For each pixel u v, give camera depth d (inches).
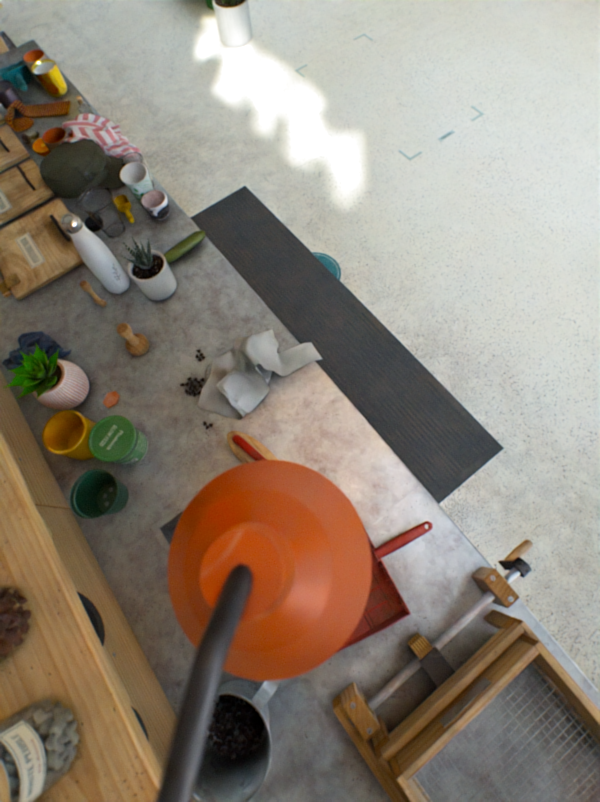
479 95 103.36
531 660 24.15
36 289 44.62
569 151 94.46
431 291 82.66
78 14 129.17
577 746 27.44
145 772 15.84
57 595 18.44
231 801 24.05
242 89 109.91
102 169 47.77
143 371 40.43
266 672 10.73
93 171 46.97
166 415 38.56
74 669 17.31
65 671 17.31
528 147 95.70
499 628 28.52
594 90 101.68
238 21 111.10
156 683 30.31
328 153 98.90
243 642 9.35
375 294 83.21
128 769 15.91
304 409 37.92
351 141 99.96
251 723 28.30
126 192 49.65
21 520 19.80
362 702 27.24
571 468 68.18
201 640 6.77
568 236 85.60
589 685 28.81
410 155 97.01
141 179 47.11
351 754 28.27
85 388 38.26
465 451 70.18
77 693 16.98
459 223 88.61
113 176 48.99
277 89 109.01
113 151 51.22
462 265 84.53
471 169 94.20
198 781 25.06
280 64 112.92
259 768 25.59
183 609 10.78
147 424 38.34
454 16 116.47
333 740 28.63
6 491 20.38
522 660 24.16
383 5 120.51
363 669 30.10
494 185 92.00
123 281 42.77
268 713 28.51
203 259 45.08
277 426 37.48
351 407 37.70
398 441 71.58
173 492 35.84
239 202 94.49
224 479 12.68
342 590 10.47
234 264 87.96
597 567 62.48
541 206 88.98
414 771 22.56
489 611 30.95
